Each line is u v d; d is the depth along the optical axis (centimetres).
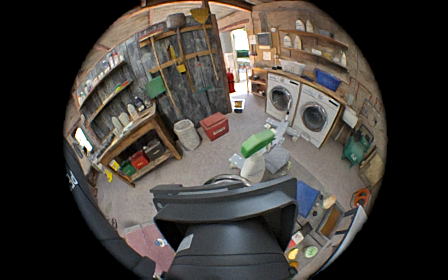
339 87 75.0
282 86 134.3
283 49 125.9
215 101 182.2
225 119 158.6
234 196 5.7
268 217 5.6
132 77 80.0
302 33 64.6
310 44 73.6
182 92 139.5
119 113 91.7
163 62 95.6
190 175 132.1
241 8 79.7
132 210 91.2
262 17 91.8
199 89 152.2
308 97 103.4
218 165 137.6
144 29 42.5
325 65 77.7
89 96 35.1
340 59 43.0
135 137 91.8
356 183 53.6
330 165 98.1
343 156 91.6
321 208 23.8
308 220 23.0
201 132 188.4
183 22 61.7
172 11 67.5
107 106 71.5
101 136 79.3
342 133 103.7
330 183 81.6
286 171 41.0
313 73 108.6
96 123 64.7
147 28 44.2
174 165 146.5
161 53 85.2
